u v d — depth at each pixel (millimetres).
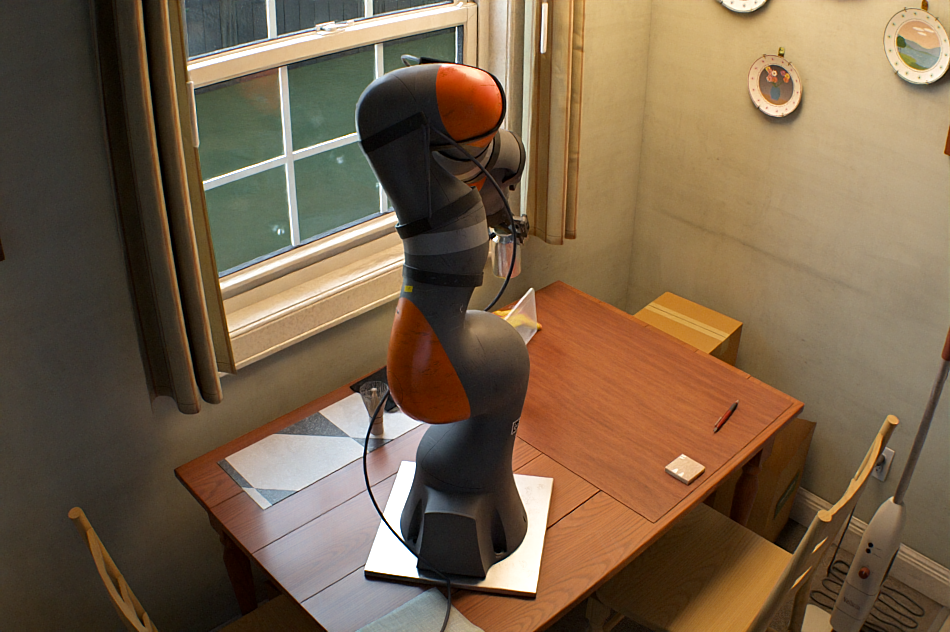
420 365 1387
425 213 1349
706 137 2502
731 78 2362
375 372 2107
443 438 1543
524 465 1844
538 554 1609
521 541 1629
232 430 1989
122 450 1784
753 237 2507
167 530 1954
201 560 2066
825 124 2196
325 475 1802
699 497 1760
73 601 1818
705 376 2117
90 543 1416
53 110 1398
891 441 2371
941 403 2205
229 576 1944
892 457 2379
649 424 1959
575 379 2103
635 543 1651
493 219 1864
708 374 2124
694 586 1937
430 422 1436
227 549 1899
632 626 2383
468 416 1450
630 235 2840
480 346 1415
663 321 2572
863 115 2101
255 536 1647
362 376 2105
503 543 1603
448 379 1393
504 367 1432
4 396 1530
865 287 2279
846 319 2361
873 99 2062
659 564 1999
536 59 2116
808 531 1482
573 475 1818
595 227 2686
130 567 1910
